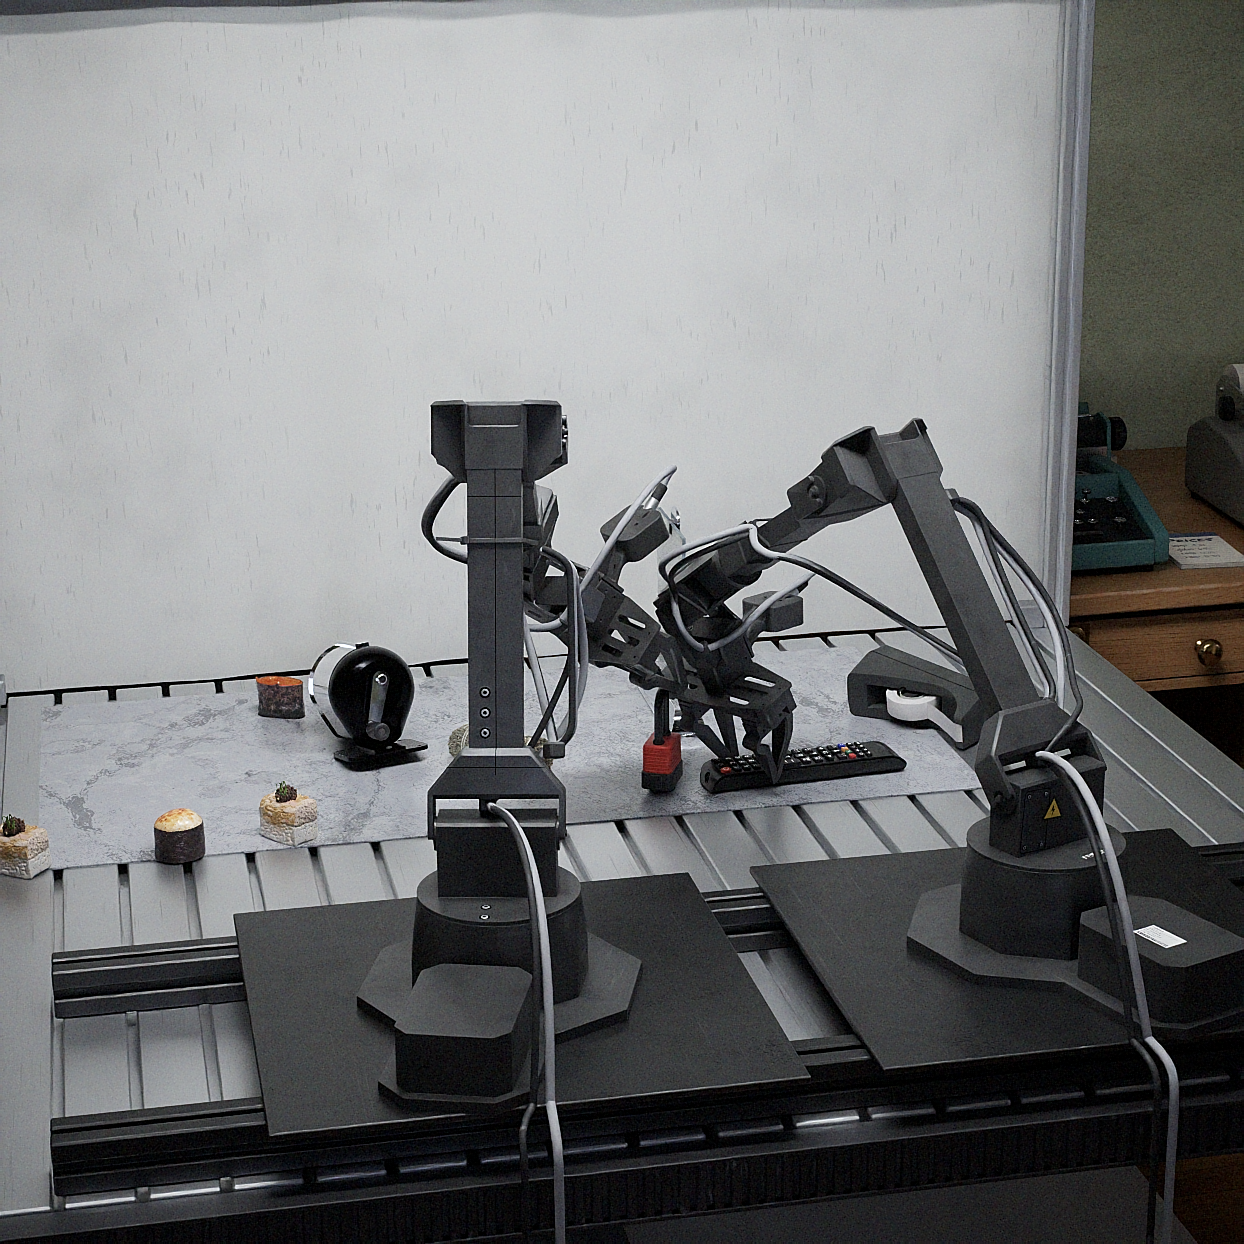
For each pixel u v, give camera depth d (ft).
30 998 6.763
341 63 8.728
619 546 7.546
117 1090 6.267
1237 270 12.454
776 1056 6.069
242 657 9.278
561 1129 5.990
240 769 8.361
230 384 8.974
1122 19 11.961
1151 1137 6.164
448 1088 5.835
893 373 9.474
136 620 9.154
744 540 7.402
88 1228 5.672
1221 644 10.391
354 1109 5.842
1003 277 9.436
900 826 7.846
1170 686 10.491
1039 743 6.561
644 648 7.428
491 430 6.243
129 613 9.142
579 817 7.928
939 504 6.792
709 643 7.826
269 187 8.812
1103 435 11.059
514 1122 5.980
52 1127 5.819
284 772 8.330
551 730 6.422
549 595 7.453
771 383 9.376
